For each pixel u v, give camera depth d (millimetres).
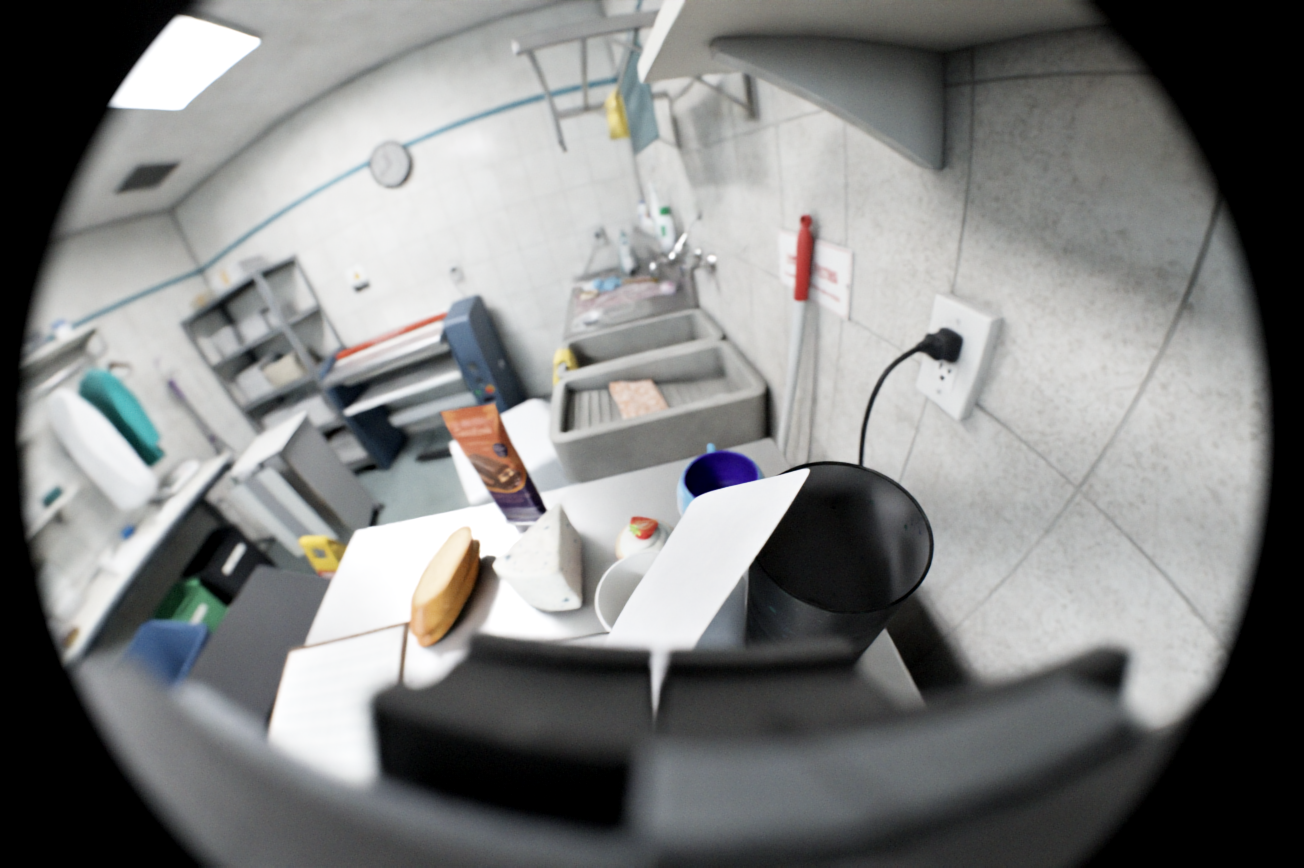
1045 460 228
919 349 292
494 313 2518
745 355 1075
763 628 209
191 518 1537
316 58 1020
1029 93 136
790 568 294
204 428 1695
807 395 721
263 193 1618
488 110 1708
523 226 2190
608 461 969
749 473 449
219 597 1365
